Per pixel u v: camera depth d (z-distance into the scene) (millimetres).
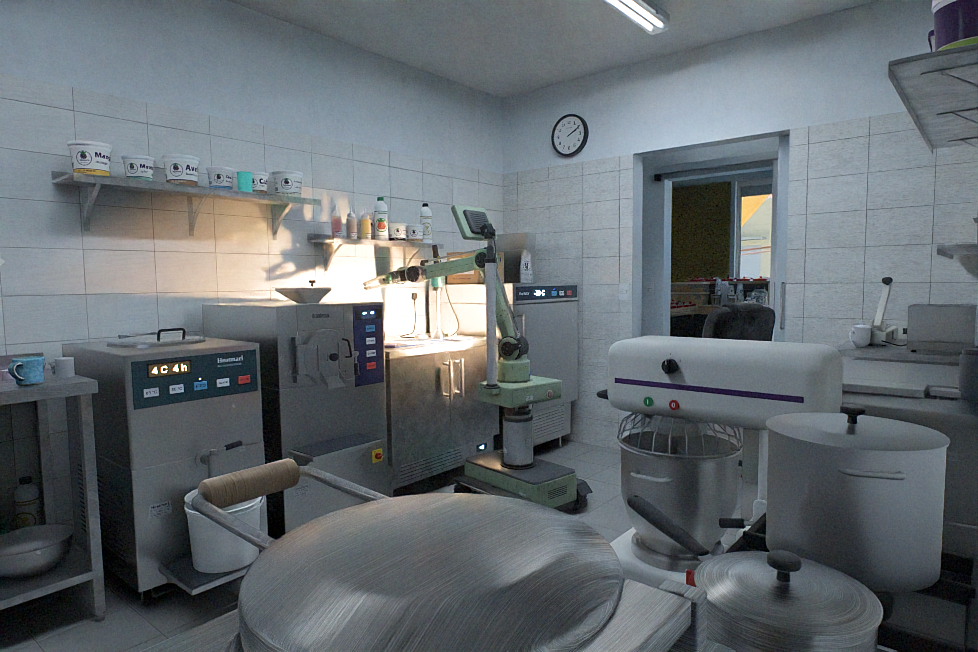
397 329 4145
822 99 3446
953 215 3107
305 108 3531
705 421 1527
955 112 1724
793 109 3544
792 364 1375
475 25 3498
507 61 4079
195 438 2370
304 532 396
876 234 3326
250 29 3257
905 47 3185
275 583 332
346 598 306
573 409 4662
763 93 3642
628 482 1652
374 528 387
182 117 3008
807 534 887
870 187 3328
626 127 4221
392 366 3181
